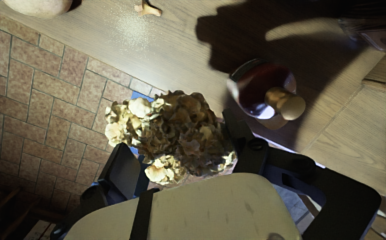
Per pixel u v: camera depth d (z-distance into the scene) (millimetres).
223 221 59
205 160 120
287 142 448
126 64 355
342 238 58
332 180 73
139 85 1273
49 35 329
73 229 80
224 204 64
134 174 142
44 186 1626
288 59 363
